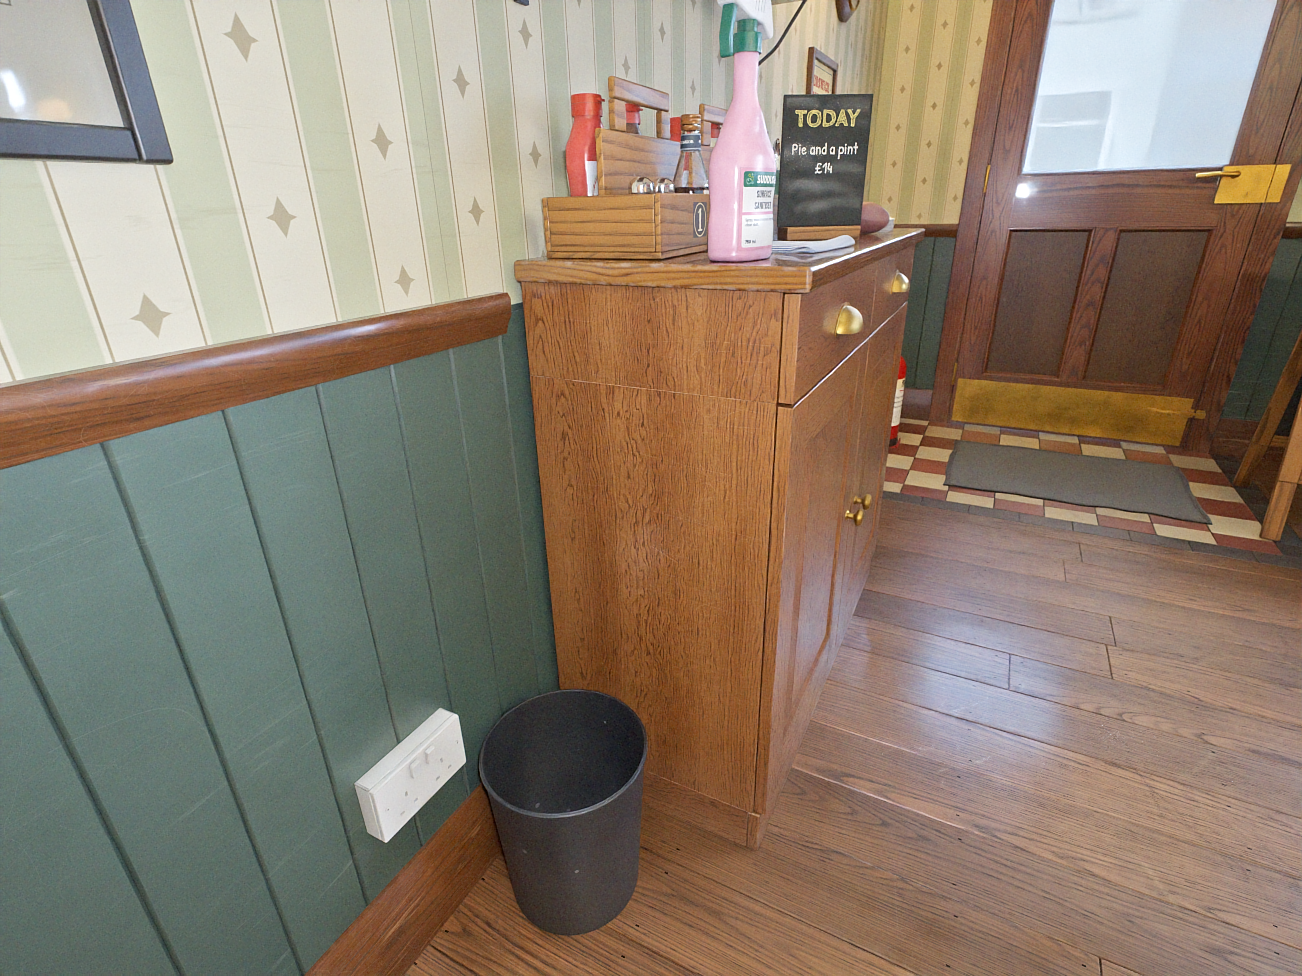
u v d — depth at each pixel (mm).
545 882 901
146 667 564
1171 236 2482
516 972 913
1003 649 1541
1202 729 1299
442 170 760
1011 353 2870
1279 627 1597
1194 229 2434
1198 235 2446
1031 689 1414
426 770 858
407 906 894
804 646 1106
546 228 862
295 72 592
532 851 875
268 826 698
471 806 999
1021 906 983
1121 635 1581
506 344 910
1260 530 2055
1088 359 2738
